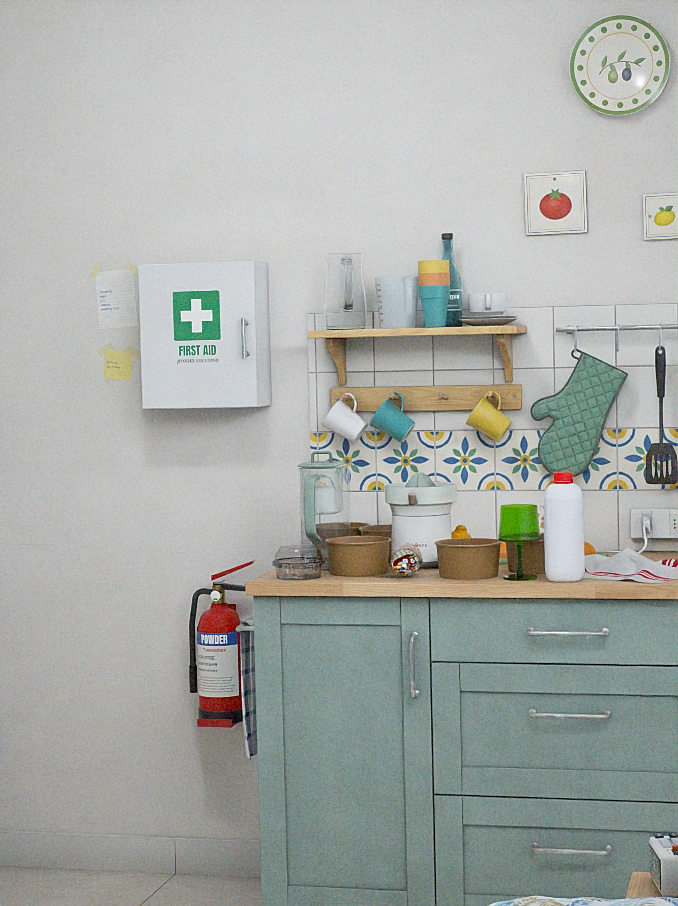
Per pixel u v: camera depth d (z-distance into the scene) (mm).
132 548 4780
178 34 4663
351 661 4048
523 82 4470
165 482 4748
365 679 4043
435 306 4387
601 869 3950
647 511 4427
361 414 4606
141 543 4774
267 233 4643
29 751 4884
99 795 4846
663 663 3885
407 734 4023
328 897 4089
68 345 4785
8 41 4770
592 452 4418
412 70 4531
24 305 4806
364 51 4556
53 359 4797
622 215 4436
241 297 4527
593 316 4458
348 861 4079
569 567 3928
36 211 4782
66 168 4755
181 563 4752
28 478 4835
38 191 4777
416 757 4022
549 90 4457
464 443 4549
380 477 4604
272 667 4085
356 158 4578
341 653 4052
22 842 4895
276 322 4652
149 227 4714
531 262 4494
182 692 4774
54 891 4667
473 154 4510
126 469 4770
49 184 4769
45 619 4849
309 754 4084
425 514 4211
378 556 4125
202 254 4686
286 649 4081
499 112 4489
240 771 4751
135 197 4717
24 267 4800
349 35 4562
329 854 4088
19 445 4835
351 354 4602
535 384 4501
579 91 4418
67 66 4737
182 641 4765
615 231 4442
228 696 4609
